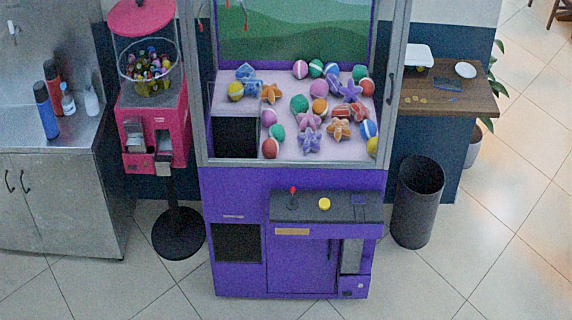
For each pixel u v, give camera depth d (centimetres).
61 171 243.1
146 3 218.2
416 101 233.5
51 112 229.8
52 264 288.4
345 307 273.1
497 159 345.0
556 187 327.0
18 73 243.9
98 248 277.4
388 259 292.9
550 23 456.5
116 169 271.6
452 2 238.2
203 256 294.8
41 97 221.9
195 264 291.1
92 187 249.0
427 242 298.5
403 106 231.1
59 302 271.5
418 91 238.3
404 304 273.4
